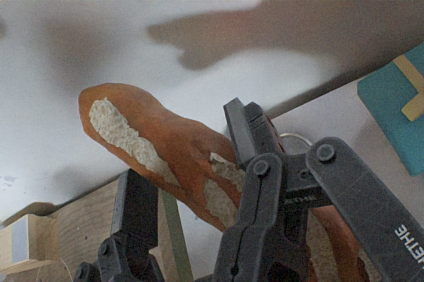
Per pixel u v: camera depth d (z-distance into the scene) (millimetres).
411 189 246
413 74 209
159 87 279
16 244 439
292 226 81
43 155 335
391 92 217
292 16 230
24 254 414
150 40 220
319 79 338
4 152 302
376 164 273
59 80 229
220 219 111
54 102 253
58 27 180
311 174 68
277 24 236
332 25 250
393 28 269
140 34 211
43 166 362
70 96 252
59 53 202
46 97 242
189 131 113
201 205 111
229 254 61
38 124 275
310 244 101
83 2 169
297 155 78
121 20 193
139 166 121
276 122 349
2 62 188
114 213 114
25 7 155
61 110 267
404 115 207
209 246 345
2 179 362
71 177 418
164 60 246
